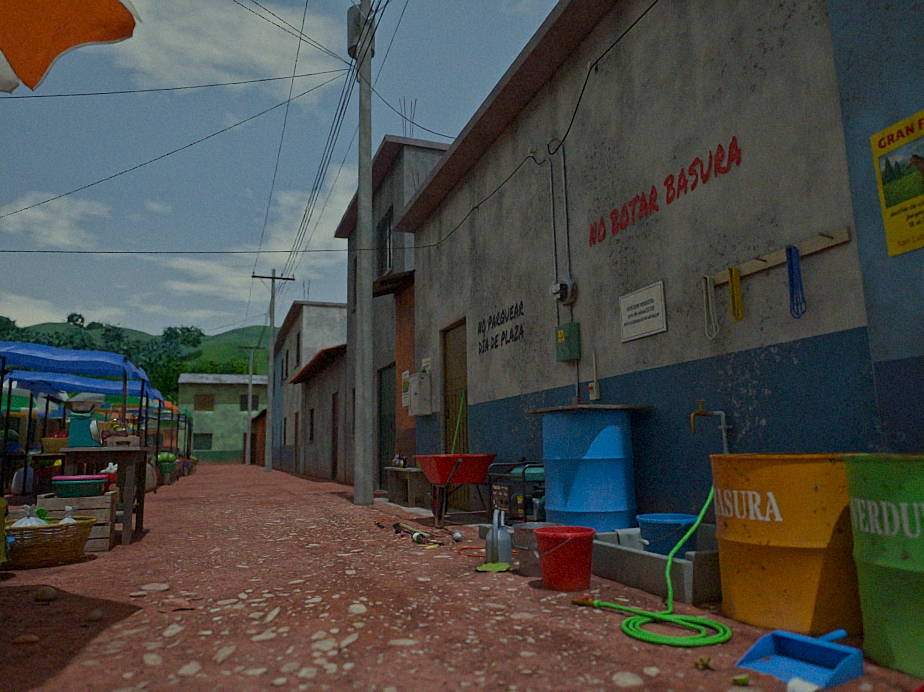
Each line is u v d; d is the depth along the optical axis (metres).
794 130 2.901
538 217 5.257
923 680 1.712
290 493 10.398
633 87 4.077
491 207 6.198
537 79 5.170
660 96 3.817
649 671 1.833
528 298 5.374
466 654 2.035
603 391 4.267
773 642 1.956
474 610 2.578
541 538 2.932
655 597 2.735
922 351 2.335
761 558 2.259
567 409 3.651
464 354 6.928
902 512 1.785
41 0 2.497
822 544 2.172
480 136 6.091
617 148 4.220
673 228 3.659
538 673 1.840
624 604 2.644
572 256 4.720
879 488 1.852
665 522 2.916
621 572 3.002
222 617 2.548
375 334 11.358
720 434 3.259
